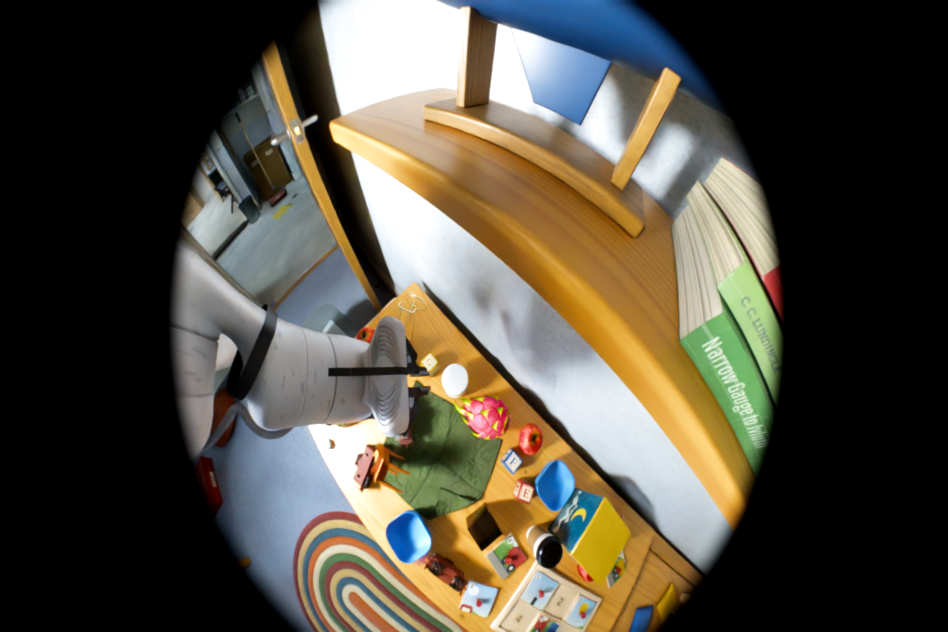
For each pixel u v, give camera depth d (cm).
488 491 40.9
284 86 18.9
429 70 16.7
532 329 35.8
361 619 43.6
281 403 8.0
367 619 44.6
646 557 33.5
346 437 41.3
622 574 29.7
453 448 44.2
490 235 7.2
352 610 44.8
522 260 6.8
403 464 41.1
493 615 27.1
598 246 6.4
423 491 39.2
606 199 7.0
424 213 39.3
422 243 48.8
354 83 25.5
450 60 14.5
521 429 45.2
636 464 32.0
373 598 50.6
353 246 132.9
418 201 38.1
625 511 38.6
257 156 107.7
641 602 26.1
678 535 30.1
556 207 7.0
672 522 30.1
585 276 5.6
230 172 92.9
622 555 32.4
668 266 7.0
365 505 35.5
